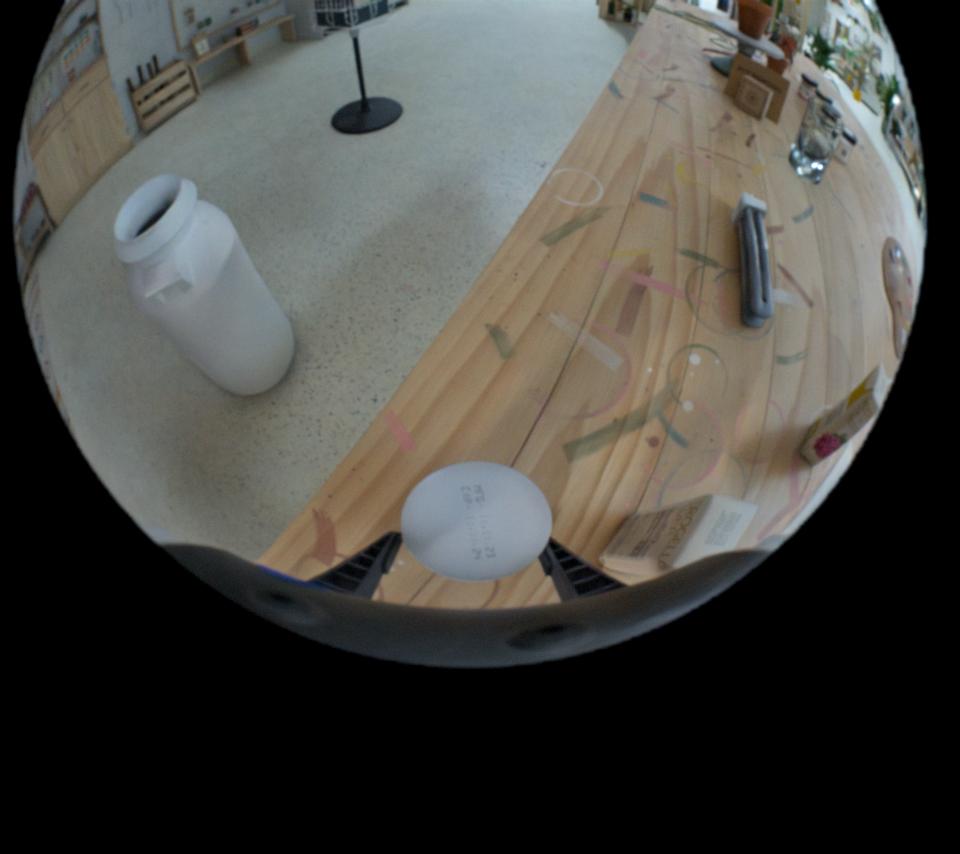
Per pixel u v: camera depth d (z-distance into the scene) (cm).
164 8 196.6
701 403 21.1
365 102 195.8
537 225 34.5
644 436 20.1
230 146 188.4
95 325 94.4
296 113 210.7
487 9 381.3
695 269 30.2
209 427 79.3
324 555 13.9
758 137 48.3
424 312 114.8
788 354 22.3
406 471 19.2
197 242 63.0
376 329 110.0
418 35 309.7
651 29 88.7
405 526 9.0
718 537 7.2
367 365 101.1
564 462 19.4
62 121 121.3
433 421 21.8
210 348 68.3
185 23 223.4
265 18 302.9
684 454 18.5
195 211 67.7
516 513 9.4
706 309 27.0
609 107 51.4
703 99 56.4
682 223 34.4
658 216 35.2
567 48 285.9
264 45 317.0
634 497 16.9
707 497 9.2
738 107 55.8
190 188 64.2
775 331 24.3
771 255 30.7
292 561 12.9
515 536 8.7
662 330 26.0
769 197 37.4
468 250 133.0
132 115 211.3
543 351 25.5
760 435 17.8
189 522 50.4
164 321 57.6
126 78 191.4
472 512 9.5
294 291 119.2
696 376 22.8
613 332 26.3
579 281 29.9
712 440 18.7
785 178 40.5
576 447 20.1
